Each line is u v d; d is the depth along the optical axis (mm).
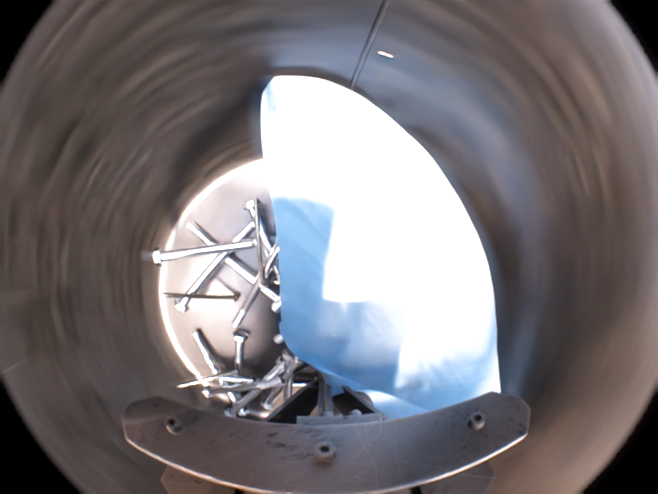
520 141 62
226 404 138
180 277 132
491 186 92
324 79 77
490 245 114
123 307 94
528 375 78
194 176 119
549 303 77
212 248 115
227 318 138
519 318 97
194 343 136
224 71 61
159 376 106
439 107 75
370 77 72
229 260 130
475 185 101
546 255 77
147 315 117
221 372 134
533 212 77
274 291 137
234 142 113
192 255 109
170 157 89
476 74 51
